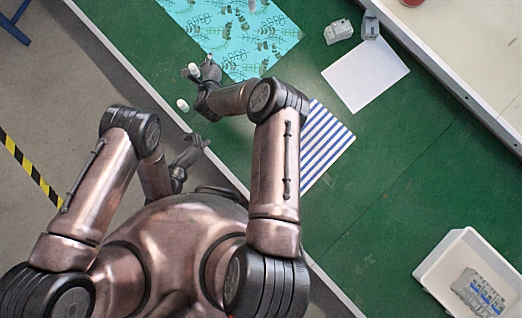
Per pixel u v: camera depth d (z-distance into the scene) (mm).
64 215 594
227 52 1204
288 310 538
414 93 1183
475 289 1019
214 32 1214
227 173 1147
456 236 1045
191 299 708
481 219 1124
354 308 1086
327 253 1112
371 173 1146
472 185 1139
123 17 1226
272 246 556
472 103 844
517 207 1128
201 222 735
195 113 1177
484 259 1096
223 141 1163
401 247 1113
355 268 1105
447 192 1136
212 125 1171
